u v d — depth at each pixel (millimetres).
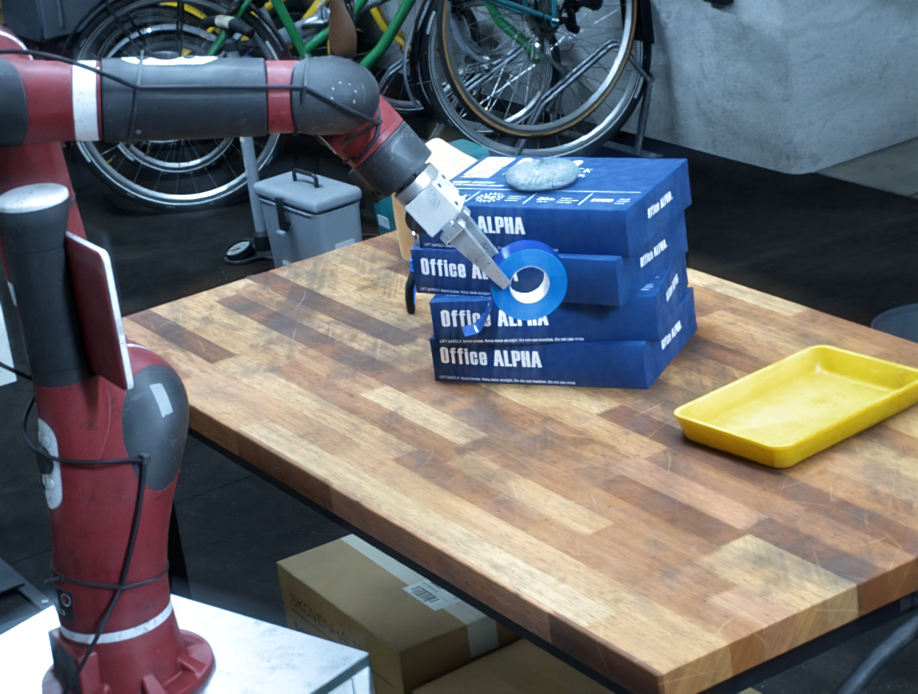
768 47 6357
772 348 2922
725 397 2726
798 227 5984
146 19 7456
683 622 2260
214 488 4861
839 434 2605
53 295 2483
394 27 6677
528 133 6185
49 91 2434
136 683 2620
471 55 7074
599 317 2844
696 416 2699
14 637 2829
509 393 2896
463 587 2470
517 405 2854
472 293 2902
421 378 2987
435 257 2910
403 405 2905
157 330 3309
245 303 3371
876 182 6259
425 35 6684
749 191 6334
